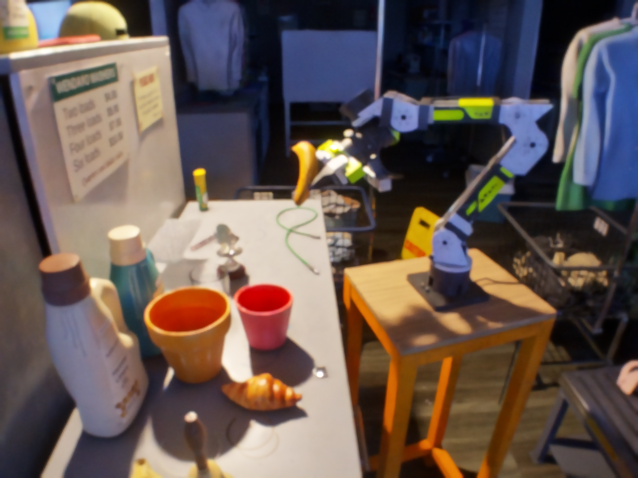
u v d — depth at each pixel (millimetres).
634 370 1387
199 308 784
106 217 876
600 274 1770
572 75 1476
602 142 1447
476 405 1832
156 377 746
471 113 783
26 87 581
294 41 4665
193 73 3241
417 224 2237
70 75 704
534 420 1742
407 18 7855
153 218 1182
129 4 6487
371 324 952
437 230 914
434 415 1443
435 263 937
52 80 644
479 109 775
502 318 893
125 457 593
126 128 984
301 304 958
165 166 1297
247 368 774
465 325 873
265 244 1217
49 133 652
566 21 8031
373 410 1817
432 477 1518
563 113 1533
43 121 633
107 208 881
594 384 1339
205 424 657
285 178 4582
